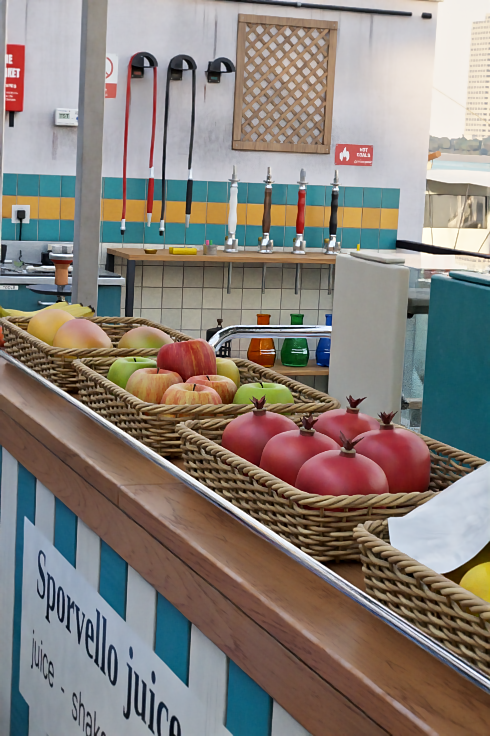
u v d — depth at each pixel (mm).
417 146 7654
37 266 6618
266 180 7230
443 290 2012
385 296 2167
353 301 2264
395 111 7582
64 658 1868
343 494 1372
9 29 6860
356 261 2254
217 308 7410
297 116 7391
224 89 7255
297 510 1342
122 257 6924
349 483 1375
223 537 1427
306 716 1173
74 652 1825
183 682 1464
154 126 7067
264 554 1376
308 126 7433
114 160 7122
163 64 7133
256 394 1812
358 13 7433
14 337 2334
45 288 5041
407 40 7545
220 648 1344
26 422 1991
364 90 7507
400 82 7567
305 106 7397
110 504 1653
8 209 6979
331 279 7442
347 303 2283
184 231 7291
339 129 7493
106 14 2798
